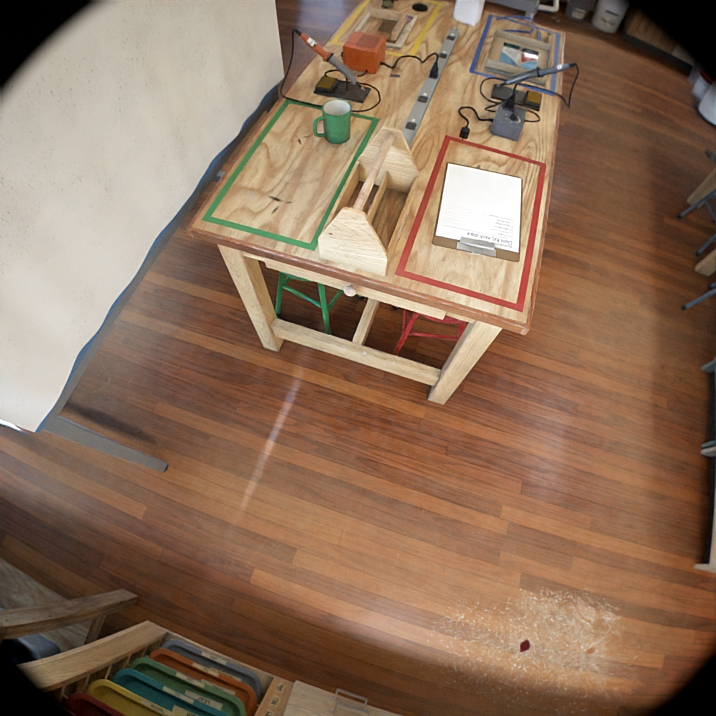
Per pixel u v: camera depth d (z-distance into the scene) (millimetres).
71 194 710
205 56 918
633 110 2549
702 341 1817
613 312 1859
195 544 1417
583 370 1734
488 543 1449
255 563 1400
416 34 1412
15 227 622
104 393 1627
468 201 1056
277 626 1322
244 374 1680
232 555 1408
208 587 1361
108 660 874
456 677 1271
